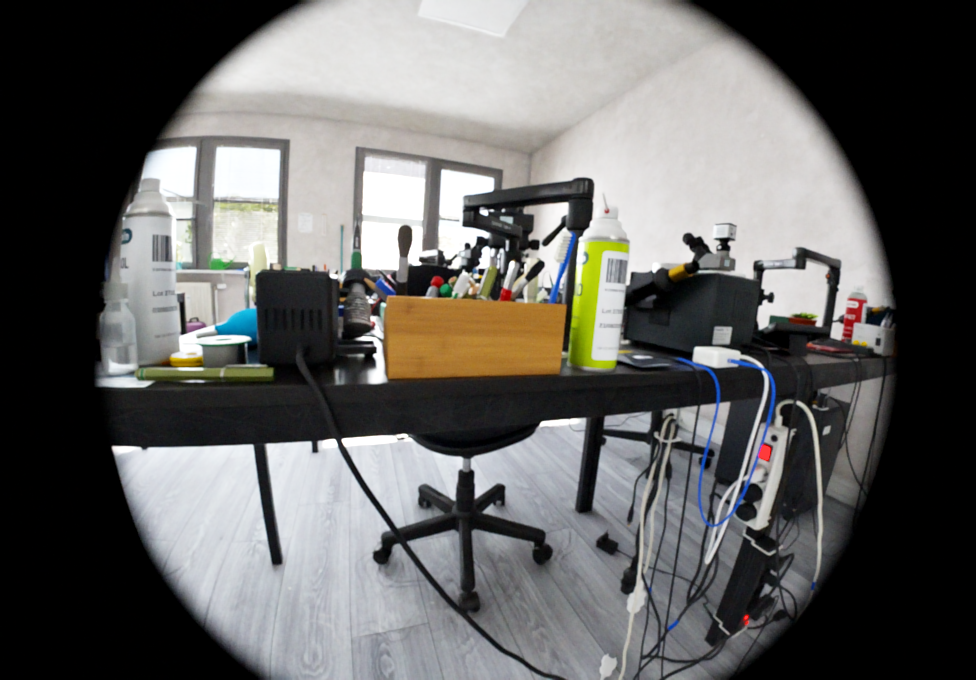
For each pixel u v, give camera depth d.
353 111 3.387
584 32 2.076
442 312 0.357
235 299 3.556
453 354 0.369
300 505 1.248
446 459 1.700
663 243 2.484
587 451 1.283
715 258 1.161
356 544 1.084
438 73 2.698
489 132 3.856
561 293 2.078
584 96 2.927
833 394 1.472
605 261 0.416
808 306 1.585
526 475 1.598
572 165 3.551
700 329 0.578
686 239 1.260
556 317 0.403
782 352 0.770
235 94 2.813
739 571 0.712
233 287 3.526
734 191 1.936
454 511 1.088
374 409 0.343
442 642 0.774
